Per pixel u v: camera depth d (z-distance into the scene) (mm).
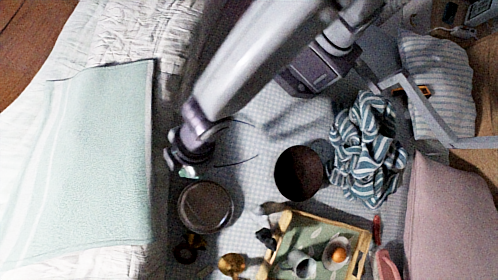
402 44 793
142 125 377
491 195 683
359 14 224
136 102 380
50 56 431
